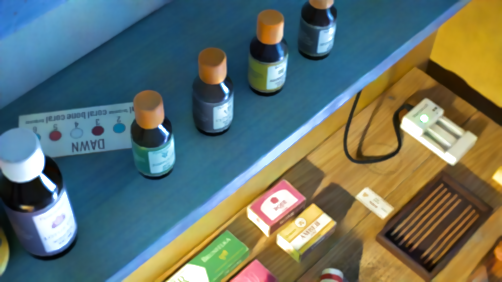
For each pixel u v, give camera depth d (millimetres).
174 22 708
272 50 612
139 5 697
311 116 642
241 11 720
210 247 1112
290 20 714
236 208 1172
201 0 728
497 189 1221
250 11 720
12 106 639
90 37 673
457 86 1421
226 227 1162
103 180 594
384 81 1321
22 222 500
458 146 1244
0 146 466
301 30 661
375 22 717
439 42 1388
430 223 1170
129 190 589
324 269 1122
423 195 1189
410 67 1381
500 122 1386
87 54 679
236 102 649
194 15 715
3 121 628
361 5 732
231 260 1100
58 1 278
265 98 652
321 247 1145
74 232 545
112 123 628
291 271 1118
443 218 1177
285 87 661
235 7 723
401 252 1122
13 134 472
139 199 584
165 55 681
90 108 637
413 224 1168
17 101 642
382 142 1274
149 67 671
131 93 651
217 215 1134
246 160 611
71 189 588
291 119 639
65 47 655
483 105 1396
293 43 695
